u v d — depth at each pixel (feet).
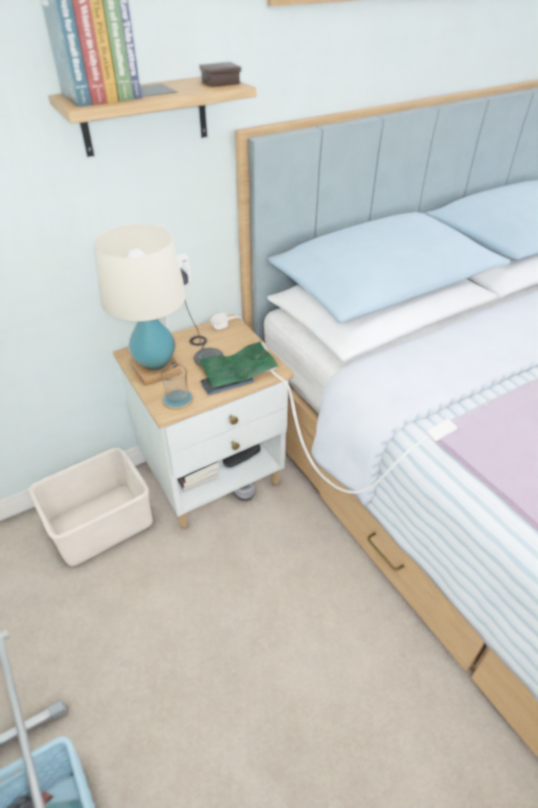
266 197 5.398
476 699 4.925
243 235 5.663
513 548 3.853
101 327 5.571
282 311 6.187
